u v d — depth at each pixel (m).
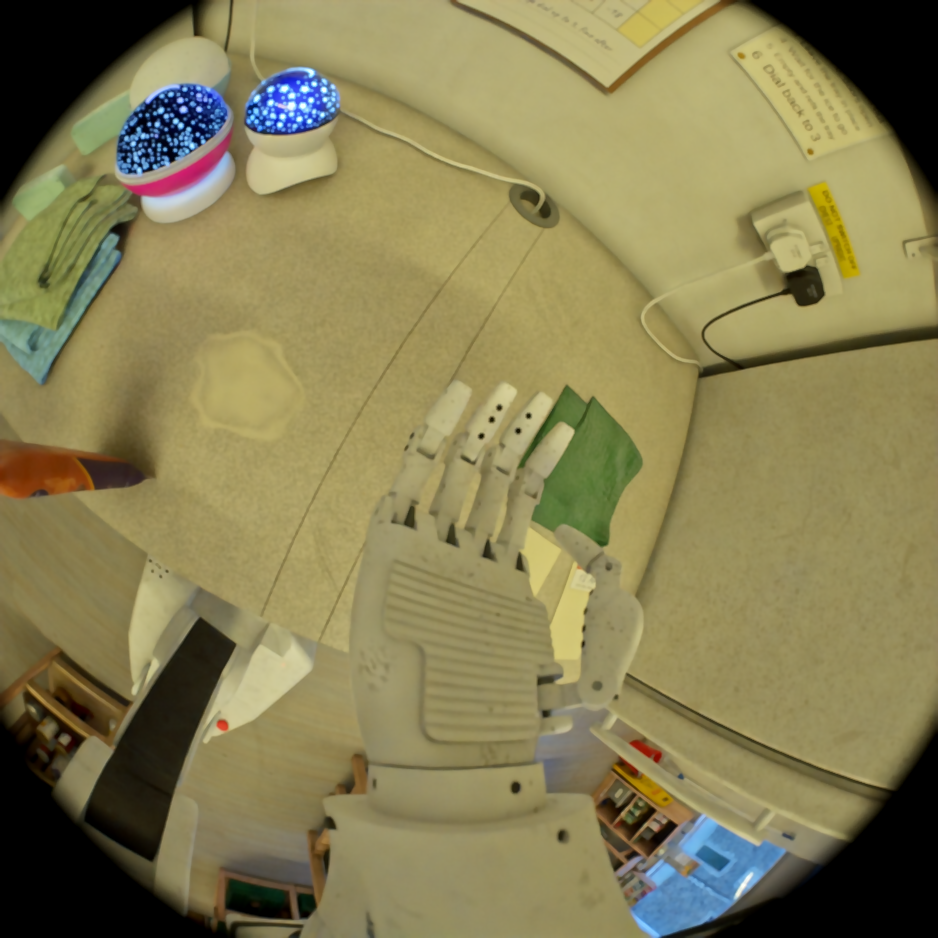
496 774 0.056
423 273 0.302
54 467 0.079
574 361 0.380
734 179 0.209
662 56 0.115
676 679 0.314
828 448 0.261
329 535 0.267
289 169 0.206
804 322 0.304
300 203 0.245
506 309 0.342
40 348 0.111
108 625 0.655
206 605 0.653
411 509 0.130
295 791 0.912
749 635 0.265
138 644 0.488
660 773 0.260
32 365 0.110
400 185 0.288
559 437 0.161
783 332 0.349
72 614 0.562
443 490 0.142
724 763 0.190
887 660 0.096
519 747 0.074
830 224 0.159
